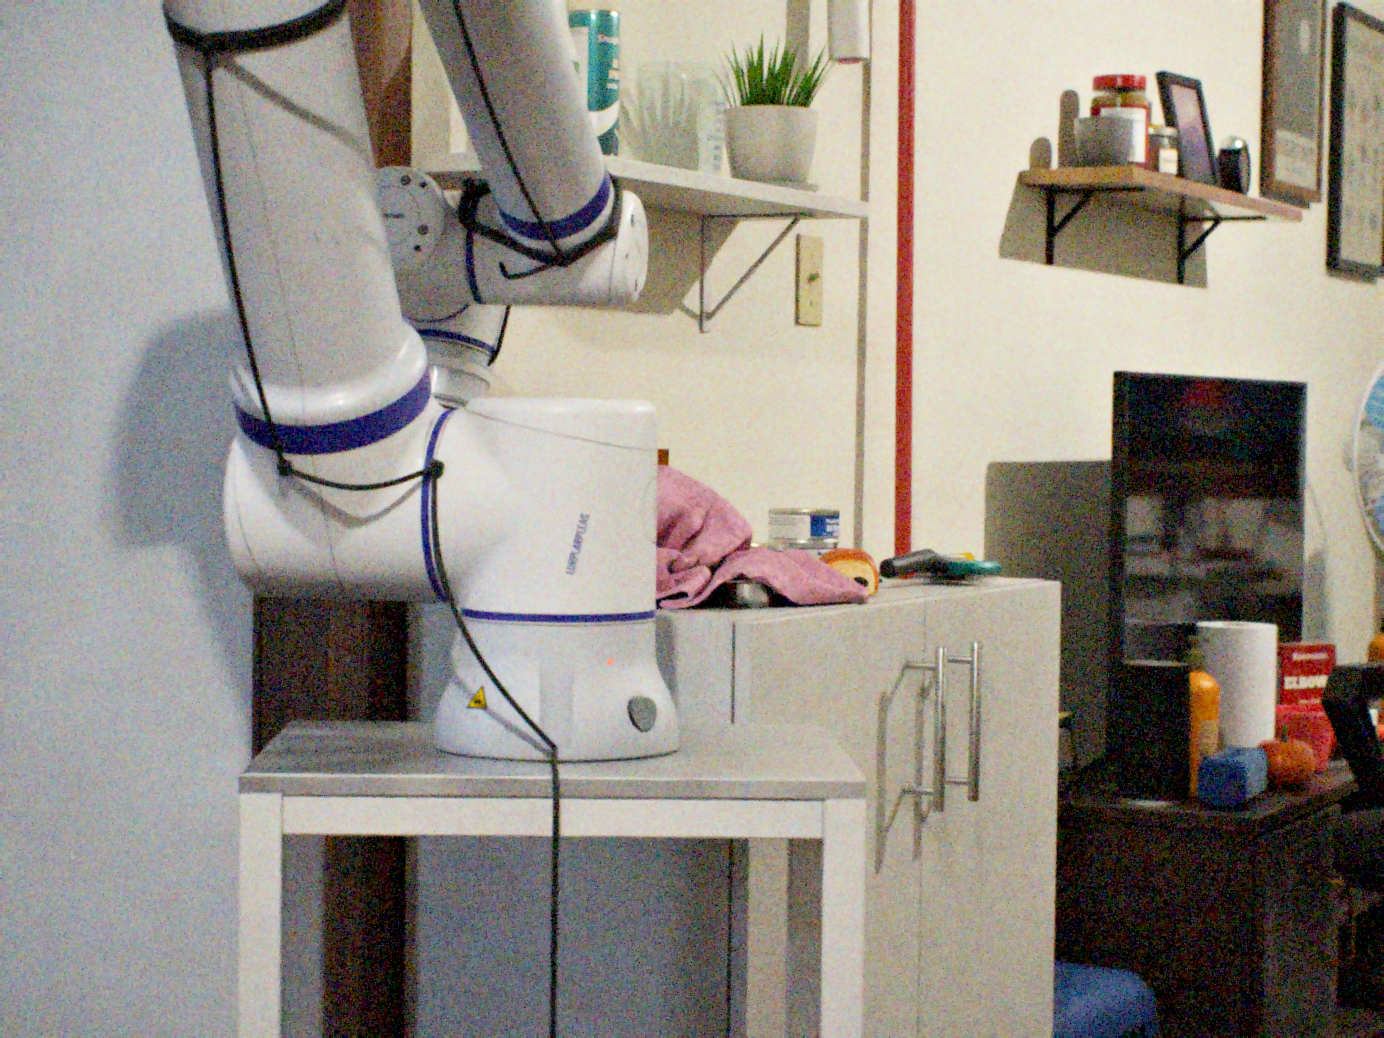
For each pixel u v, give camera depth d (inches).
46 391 115.52
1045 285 168.51
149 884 113.63
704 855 100.95
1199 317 195.15
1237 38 201.04
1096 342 176.74
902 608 111.64
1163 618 166.96
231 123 80.13
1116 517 160.53
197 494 111.97
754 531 134.92
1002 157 161.78
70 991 115.73
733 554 108.95
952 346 156.02
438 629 106.11
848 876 82.73
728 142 126.65
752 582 106.10
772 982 102.17
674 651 101.32
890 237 148.09
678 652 101.24
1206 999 153.83
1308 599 221.94
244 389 86.08
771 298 135.80
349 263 83.25
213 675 111.82
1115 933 156.23
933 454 154.08
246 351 85.49
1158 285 187.13
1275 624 187.90
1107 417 178.97
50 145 115.09
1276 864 153.83
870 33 145.09
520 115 85.74
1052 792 127.32
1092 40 174.48
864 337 145.54
